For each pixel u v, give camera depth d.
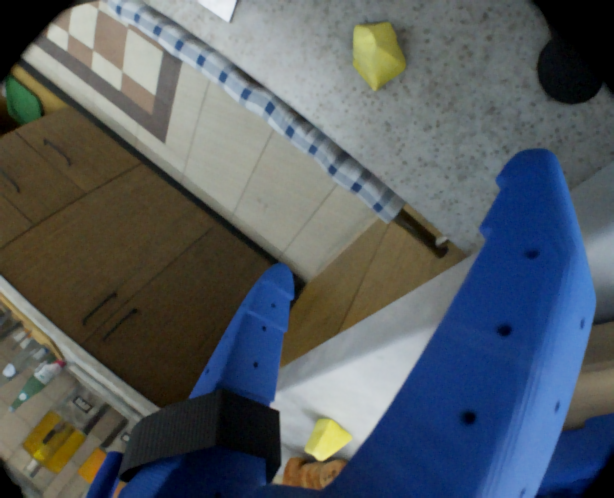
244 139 1.209
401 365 0.131
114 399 1.045
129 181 1.320
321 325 0.732
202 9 0.162
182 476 0.061
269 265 1.459
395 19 0.131
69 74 1.366
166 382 1.016
